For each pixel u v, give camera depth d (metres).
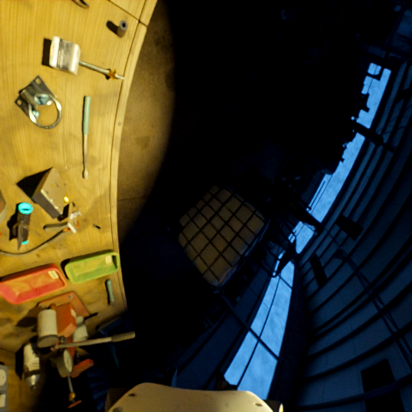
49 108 0.115
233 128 1.909
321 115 2.024
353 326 2.367
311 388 1.971
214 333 3.447
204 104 1.312
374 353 1.164
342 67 1.460
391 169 2.981
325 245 7.022
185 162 1.618
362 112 4.942
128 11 0.115
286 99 1.963
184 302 3.206
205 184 2.186
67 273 0.255
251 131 2.325
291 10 0.725
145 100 0.872
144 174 1.272
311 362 2.887
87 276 0.332
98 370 0.605
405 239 1.797
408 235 1.716
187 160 1.624
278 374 2.747
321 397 1.498
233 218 1.751
